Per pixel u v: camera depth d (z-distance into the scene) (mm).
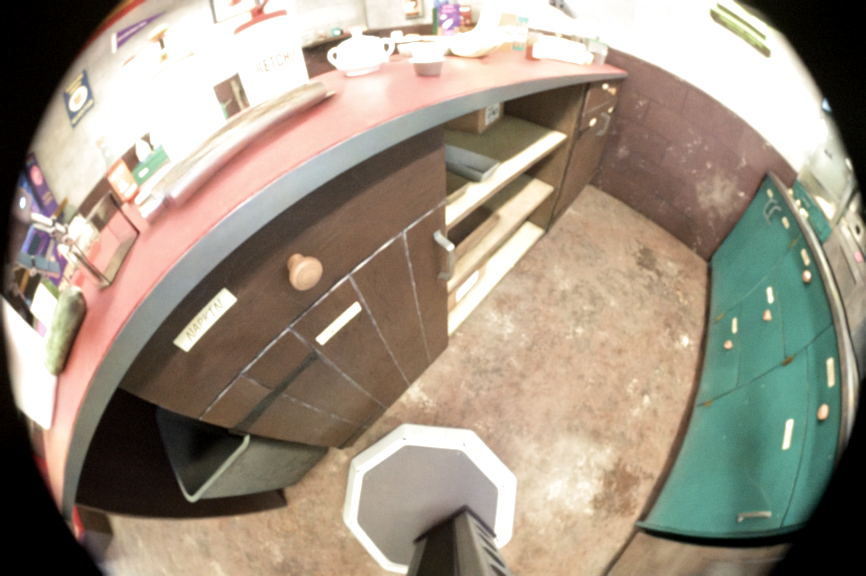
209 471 460
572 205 1541
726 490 287
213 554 492
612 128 1261
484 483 579
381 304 466
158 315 142
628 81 948
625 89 1002
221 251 174
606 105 922
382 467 612
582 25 841
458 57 509
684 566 213
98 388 88
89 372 83
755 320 542
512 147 755
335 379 480
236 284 222
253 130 215
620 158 1368
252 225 188
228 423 293
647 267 1252
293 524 672
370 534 503
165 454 375
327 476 797
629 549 490
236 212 169
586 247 1339
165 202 180
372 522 524
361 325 451
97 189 679
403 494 570
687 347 969
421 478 594
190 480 363
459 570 231
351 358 485
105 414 230
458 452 629
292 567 555
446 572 242
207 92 251
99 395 89
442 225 473
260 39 244
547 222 1223
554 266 1273
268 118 225
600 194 1620
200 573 384
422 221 419
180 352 191
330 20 1397
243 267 220
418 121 259
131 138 725
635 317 1090
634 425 823
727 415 493
